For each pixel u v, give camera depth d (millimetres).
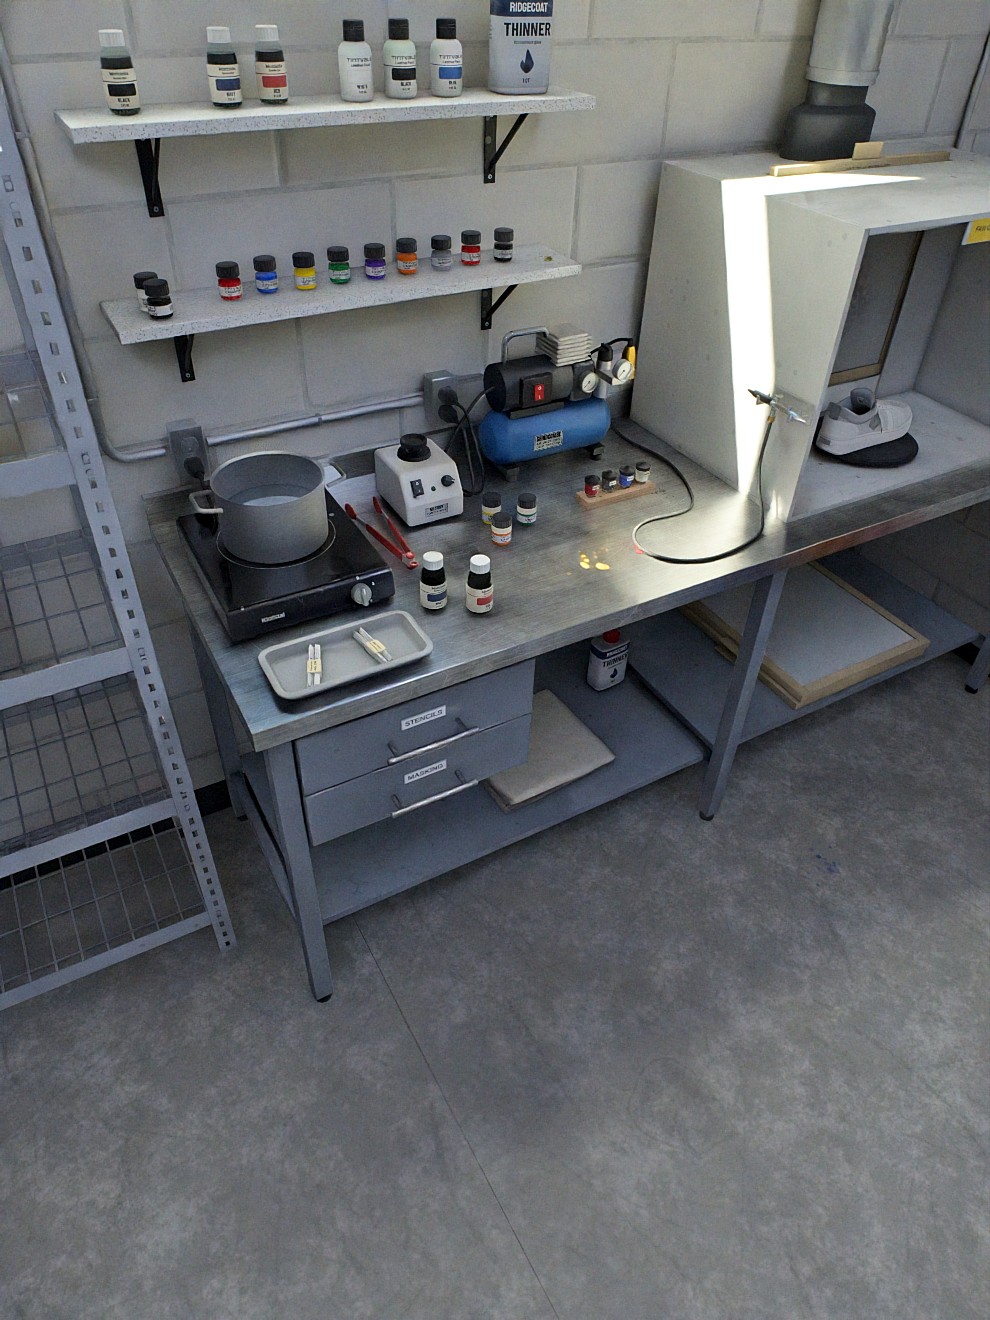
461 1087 1763
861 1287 1515
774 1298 1500
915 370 2279
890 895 2144
